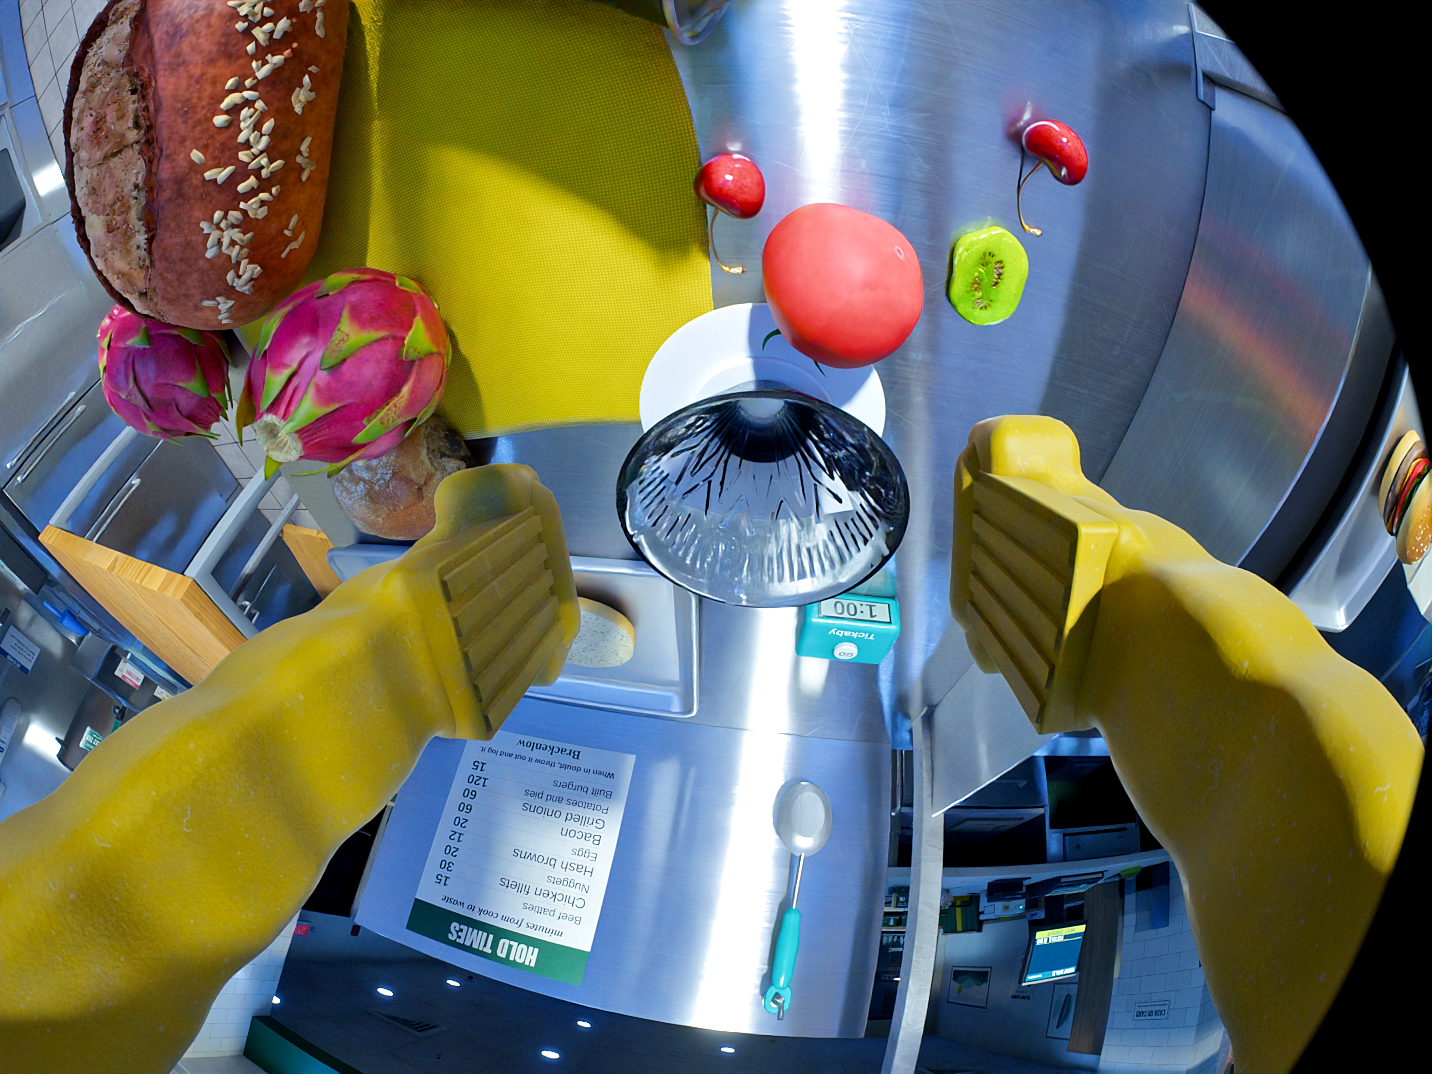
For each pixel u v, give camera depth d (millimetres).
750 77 119
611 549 369
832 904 440
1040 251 129
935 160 121
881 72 99
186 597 522
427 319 191
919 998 297
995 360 179
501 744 613
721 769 553
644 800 547
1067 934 1226
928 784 413
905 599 332
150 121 80
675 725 594
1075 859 1220
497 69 130
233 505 597
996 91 83
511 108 145
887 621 320
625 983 429
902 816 1625
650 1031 5191
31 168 519
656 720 602
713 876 484
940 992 5166
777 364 199
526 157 164
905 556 299
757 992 401
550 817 550
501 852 532
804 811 469
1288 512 115
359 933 4908
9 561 953
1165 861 1130
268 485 640
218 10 56
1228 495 95
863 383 196
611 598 417
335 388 169
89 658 1581
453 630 61
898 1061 265
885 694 444
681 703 523
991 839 1751
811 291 136
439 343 201
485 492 79
